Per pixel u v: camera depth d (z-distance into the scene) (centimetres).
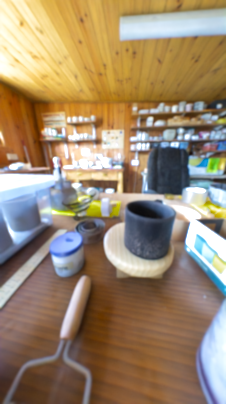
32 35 101.5
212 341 10.1
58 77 153.0
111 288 20.3
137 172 246.1
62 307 17.7
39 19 89.4
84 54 117.1
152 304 18.1
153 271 17.7
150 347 13.9
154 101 197.2
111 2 77.4
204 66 123.2
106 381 11.7
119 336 14.8
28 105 216.7
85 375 11.1
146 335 14.8
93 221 37.9
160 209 23.0
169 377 12.0
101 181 263.8
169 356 13.2
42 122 236.4
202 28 81.7
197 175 181.0
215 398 9.5
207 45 101.5
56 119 229.3
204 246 23.3
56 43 107.4
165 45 103.6
